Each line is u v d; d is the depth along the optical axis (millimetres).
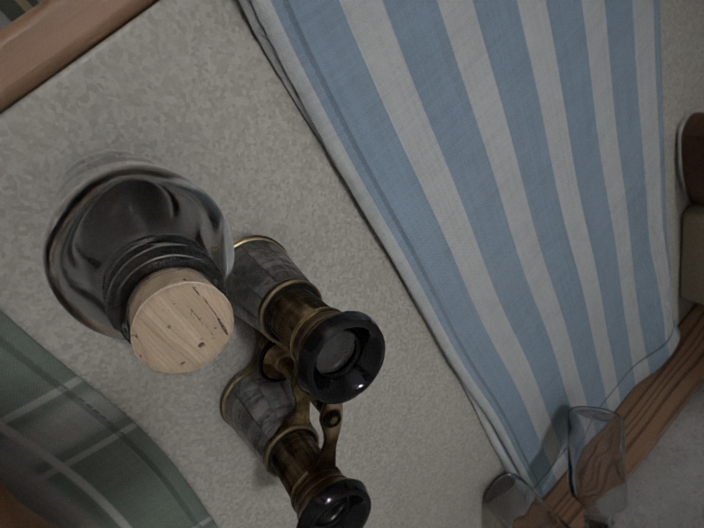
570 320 325
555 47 220
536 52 214
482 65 199
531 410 339
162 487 188
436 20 179
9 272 134
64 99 127
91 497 172
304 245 186
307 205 180
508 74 210
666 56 280
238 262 155
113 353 159
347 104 169
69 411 157
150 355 60
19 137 124
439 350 259
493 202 235
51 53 122
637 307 380
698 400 414
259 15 141
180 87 141
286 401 172
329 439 140
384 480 274
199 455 194
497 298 266
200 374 180
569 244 289
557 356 333
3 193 127
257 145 161
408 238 209
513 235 254
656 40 265
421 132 193
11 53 117
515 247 259
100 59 128
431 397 271
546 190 256
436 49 183
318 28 153
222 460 201
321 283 197
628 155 290
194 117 146
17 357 142
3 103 121
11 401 145
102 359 157
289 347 125
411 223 207
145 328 58
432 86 189
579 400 383
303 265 189
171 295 58
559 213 271
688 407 414
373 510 279
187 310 60
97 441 166
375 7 163
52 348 147
